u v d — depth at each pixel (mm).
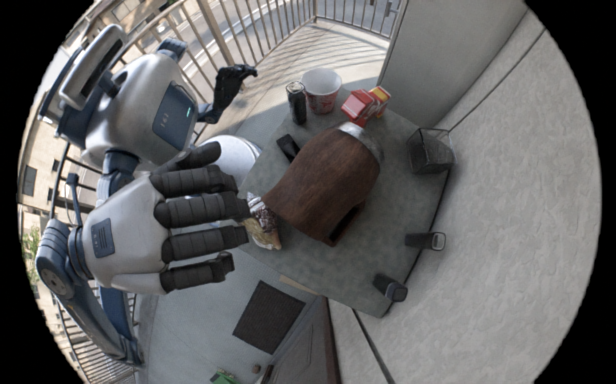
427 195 403
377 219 399
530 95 116
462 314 167
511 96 179
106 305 227
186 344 1195
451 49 318
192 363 1150
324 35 1685
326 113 443
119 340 170
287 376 698
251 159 1150
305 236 399
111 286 111
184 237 151
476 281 178
